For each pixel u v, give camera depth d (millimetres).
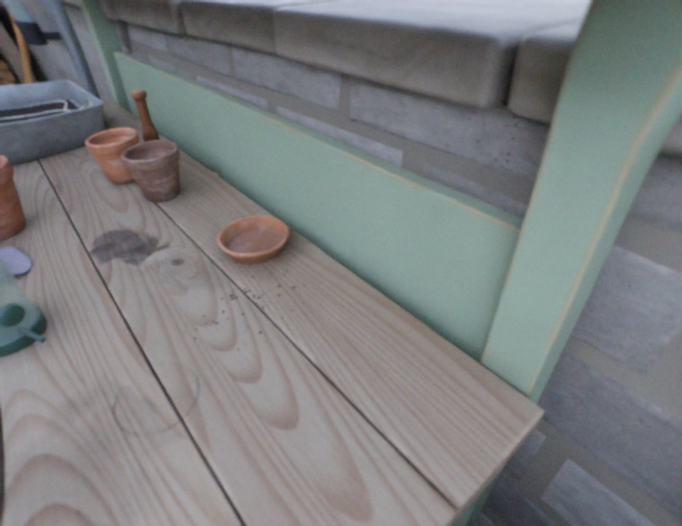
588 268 291
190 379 401
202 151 873
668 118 238
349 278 517
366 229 520
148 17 839
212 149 823
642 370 363
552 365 393
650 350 350
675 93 219
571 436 460
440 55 354
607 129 239
